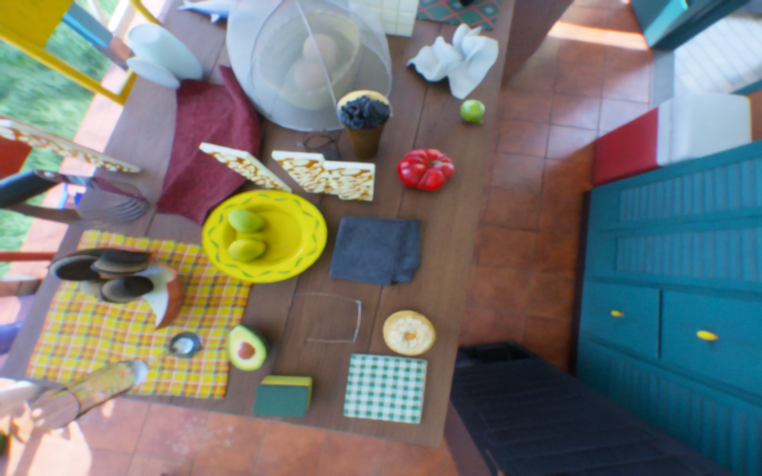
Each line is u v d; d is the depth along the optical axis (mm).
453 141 449
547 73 1332
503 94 1309
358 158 443
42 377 377
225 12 466
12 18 383
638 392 786
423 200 429
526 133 1269
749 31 1384
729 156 700
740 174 671
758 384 562
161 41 378
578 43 1366
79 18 1057
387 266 398
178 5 500
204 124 449
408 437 365
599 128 1275
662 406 719
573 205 1202
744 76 1332
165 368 380
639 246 881
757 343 577
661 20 1286
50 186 291
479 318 1108
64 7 431
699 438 635
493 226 1185
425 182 382
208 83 460
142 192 430
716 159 727
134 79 556
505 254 1159
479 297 1125
